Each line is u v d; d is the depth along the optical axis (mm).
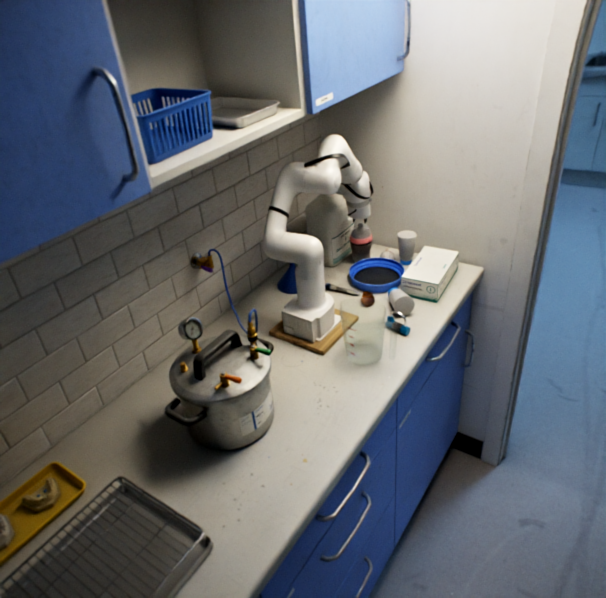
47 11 677
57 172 739
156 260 1356
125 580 890
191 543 988
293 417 1237
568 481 2066
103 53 751
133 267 1300
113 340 1306
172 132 970
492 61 1416
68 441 1242
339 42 1233
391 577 1816
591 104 4027
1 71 649
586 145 4181
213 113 1240
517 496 2031
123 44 1108
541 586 1754
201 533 950
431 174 1681
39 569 975
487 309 1814
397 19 1435
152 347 1423
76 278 1175
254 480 1098
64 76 713
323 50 1188
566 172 4423
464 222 1699
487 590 1754
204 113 1027
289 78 1182
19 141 685
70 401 1246
